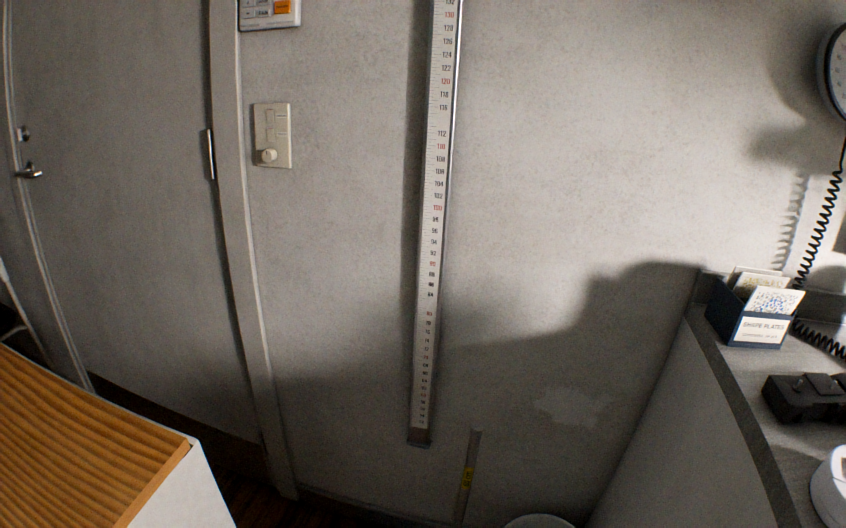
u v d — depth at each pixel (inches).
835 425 13.62
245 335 35.94
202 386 42.47
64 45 29.96
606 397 29.94
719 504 15.66
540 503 36.51
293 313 34.15
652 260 25.12
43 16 29.28
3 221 43.89
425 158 25.56
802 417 13.92
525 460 34.52
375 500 42.44
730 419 17.10
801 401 13.98
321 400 37.60
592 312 27.58
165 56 27.98
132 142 32.01
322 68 25.57
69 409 18.49
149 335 41.74
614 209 24.57
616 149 23.16
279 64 26.10
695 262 24.37
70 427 17.36
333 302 32.61
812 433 13.50
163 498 16.55
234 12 24.65
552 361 29.85
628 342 27.74
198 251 34.59
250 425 42.84
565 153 24.07
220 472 48.37
